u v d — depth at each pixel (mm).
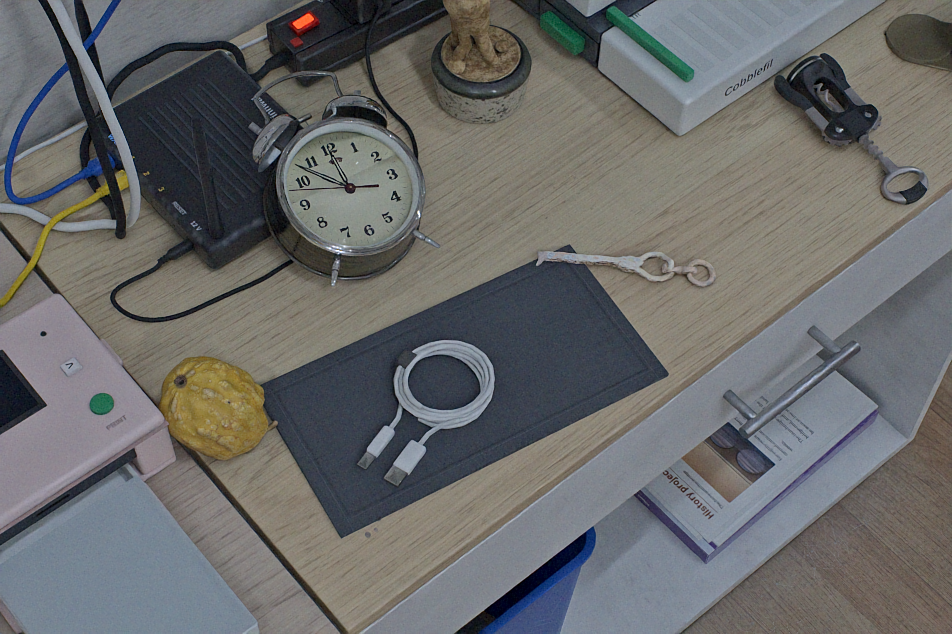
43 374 1053
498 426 1106
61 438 1025
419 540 1058
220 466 1087
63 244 1195
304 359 1140
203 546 1052
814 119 1265
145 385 1124
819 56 1297
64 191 1225
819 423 1842
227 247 1167
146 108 1237
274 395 1117
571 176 1245
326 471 1082
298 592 1034
